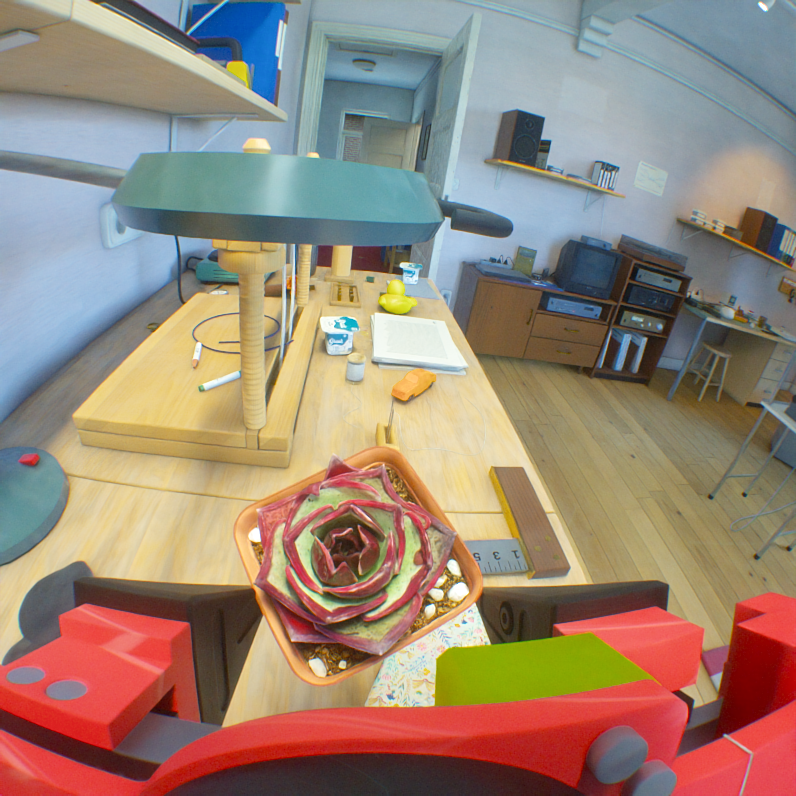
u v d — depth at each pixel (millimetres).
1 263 371
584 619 62
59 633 219
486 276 2473
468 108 2253
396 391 575
